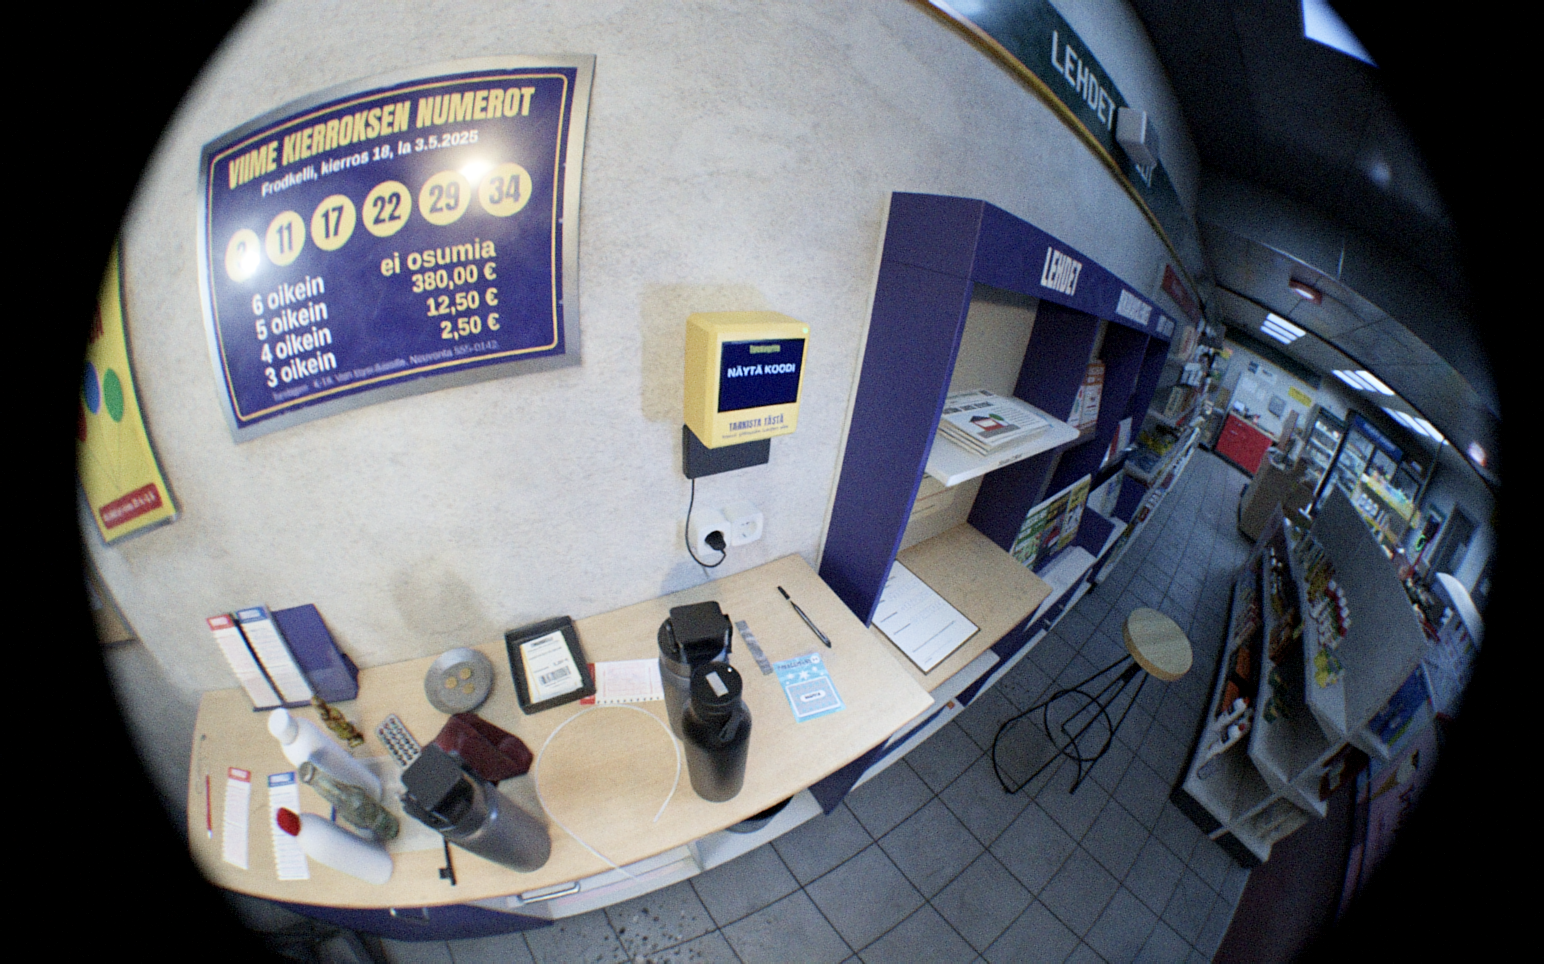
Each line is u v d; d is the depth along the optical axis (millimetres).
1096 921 679
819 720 618
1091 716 1515
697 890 897
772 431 622
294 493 326
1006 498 1222
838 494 902
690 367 573
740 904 874
